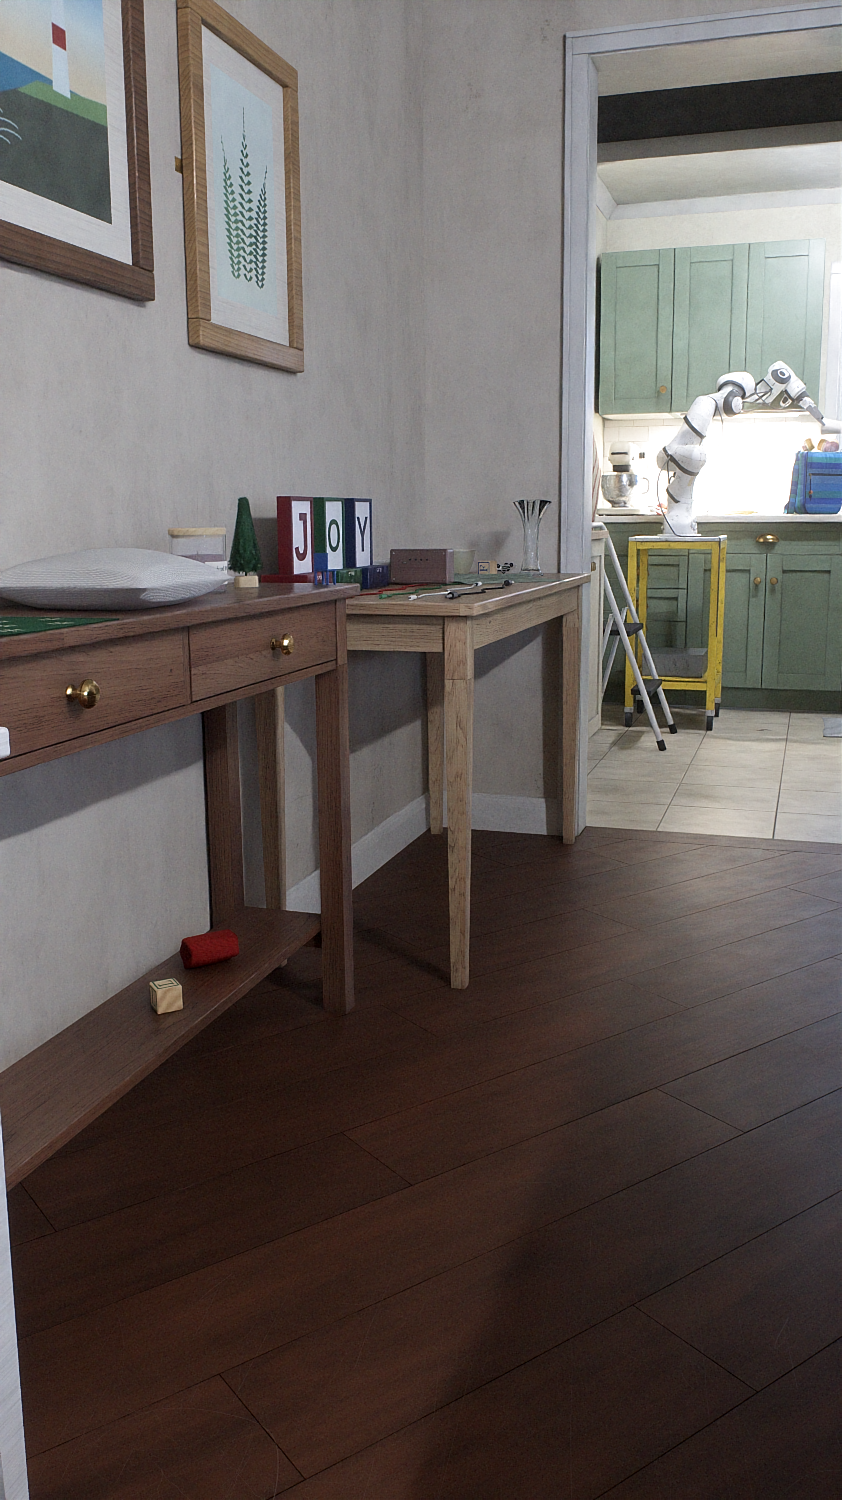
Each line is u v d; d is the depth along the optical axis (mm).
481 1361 1317
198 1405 1253
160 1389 1276
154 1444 1198
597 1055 2072
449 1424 1224
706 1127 1822
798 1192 1642
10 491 1676
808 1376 1285
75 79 1739
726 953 2548
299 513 2359
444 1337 1357
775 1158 1730
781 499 5978
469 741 2282
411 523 3343
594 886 3019
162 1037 1735
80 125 1758
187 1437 1208
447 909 2853
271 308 2403
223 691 1719
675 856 3277
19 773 1730
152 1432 1214
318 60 2581
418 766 3518
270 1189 1664
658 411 5774
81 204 1773
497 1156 1746
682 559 5612
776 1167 1706
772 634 5548
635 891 2976
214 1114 1877
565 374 3249
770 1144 1770
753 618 5561
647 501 6183
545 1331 1365
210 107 2123
